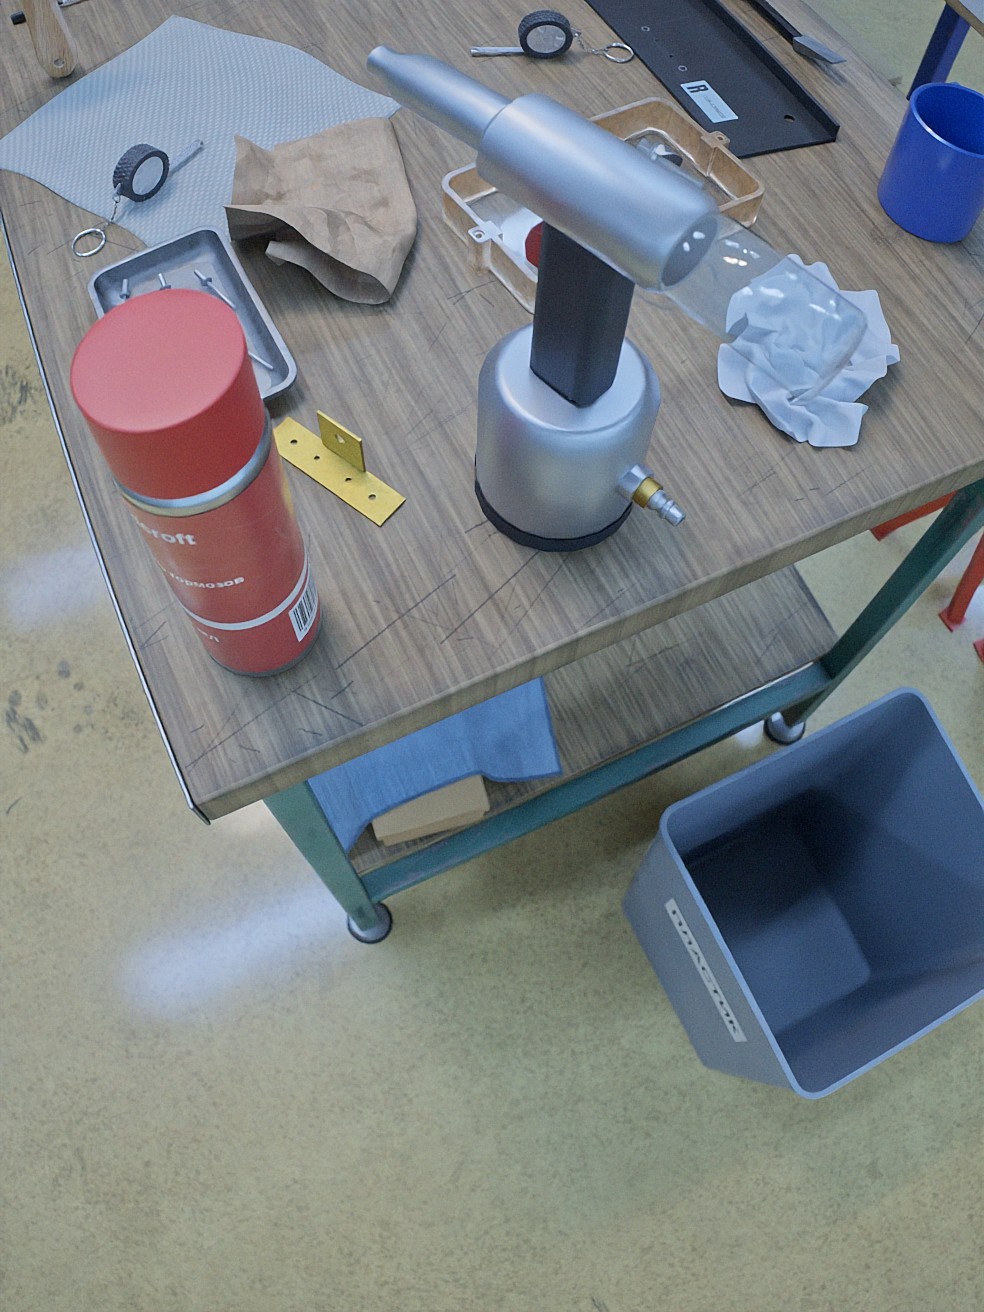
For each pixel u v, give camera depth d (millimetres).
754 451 630
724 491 619
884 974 1325
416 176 704
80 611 1532
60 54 727
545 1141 1295
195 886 1398
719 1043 1162
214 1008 1342
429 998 1357
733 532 610
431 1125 1299
